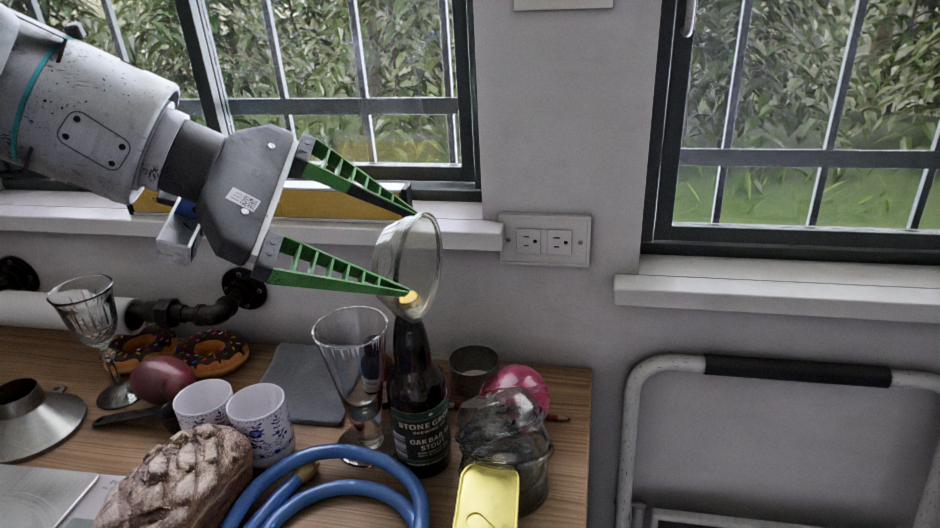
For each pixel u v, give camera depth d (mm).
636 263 798
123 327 884
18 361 975
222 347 937
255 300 942
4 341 1027
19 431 786
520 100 727
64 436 807
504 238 800
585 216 773
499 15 686
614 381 893
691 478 953
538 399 731
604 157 740
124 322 886
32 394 799
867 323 777
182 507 599
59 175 431
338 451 722
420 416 672
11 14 351
